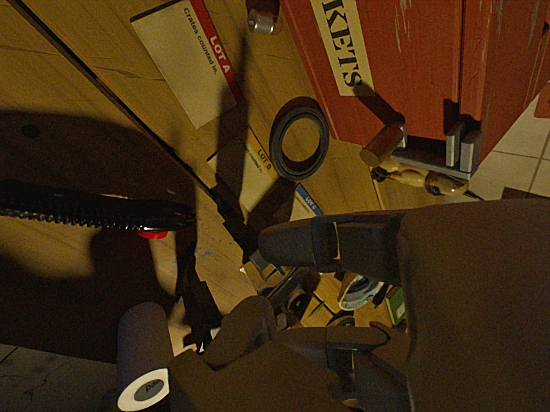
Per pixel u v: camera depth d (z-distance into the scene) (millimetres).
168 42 167
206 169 220
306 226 108
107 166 177
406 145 200
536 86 183
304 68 237
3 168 147
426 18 129
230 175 234
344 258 95
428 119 174
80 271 194
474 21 114
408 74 160
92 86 156
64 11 137
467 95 140
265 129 239
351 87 207
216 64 190
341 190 346
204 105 196
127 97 168
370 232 81
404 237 56
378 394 84
